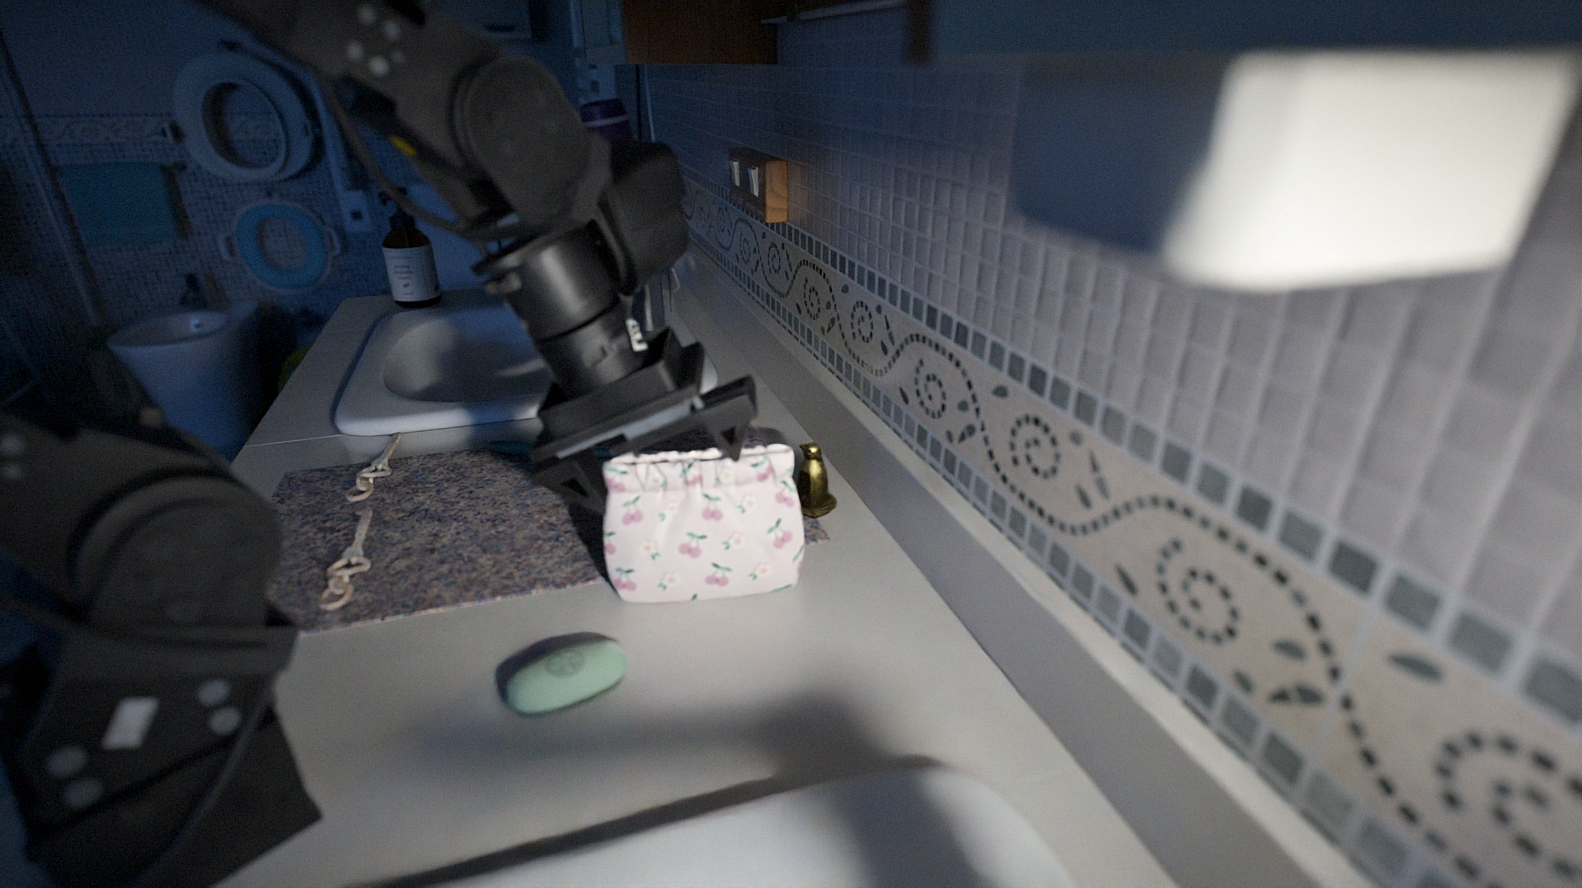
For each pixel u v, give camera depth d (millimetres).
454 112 359
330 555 586
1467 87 146
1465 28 94
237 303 2895
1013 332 449
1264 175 143
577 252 428
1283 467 293
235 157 2772
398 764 415
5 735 332
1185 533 344
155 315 2755
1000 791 401
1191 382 329
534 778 407
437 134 362
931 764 415
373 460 732
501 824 382
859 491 666
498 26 2730
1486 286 223
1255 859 308
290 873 359
